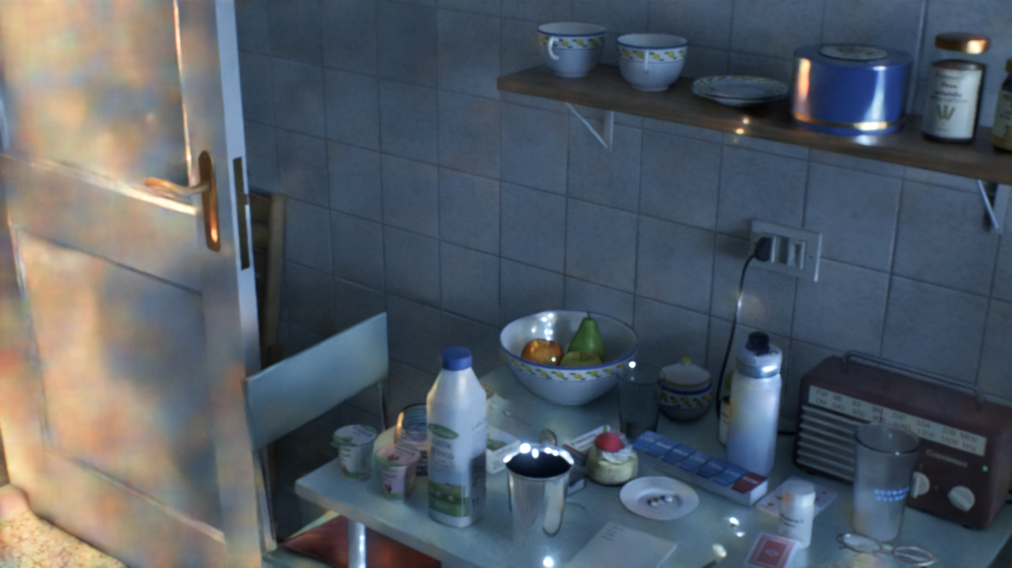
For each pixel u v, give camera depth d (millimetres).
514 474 1694
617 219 2219
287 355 2900
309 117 2618
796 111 1765
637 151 2151
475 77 2317
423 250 2532
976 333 1882
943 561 1740
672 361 2239
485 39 2277
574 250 2298
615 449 1909
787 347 2087
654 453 1948
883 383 1872
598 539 1771
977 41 1638
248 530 2650
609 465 1902
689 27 2020
